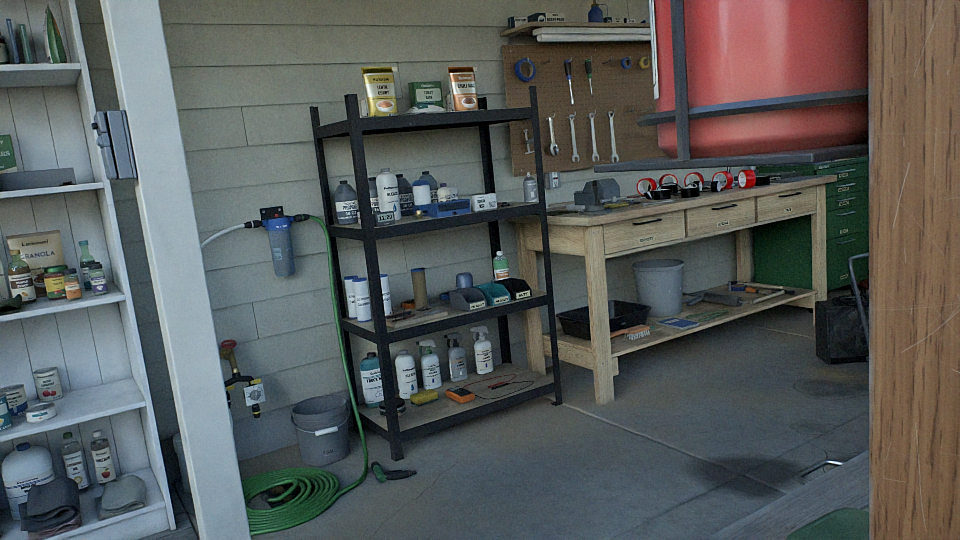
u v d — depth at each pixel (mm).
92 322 2667
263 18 2934
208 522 1444
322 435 2932
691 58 311
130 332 2459
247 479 2863
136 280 2773
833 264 4484
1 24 2428
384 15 3219
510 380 3439
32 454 2481
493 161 3622
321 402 3132
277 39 2979
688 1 307
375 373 3233
